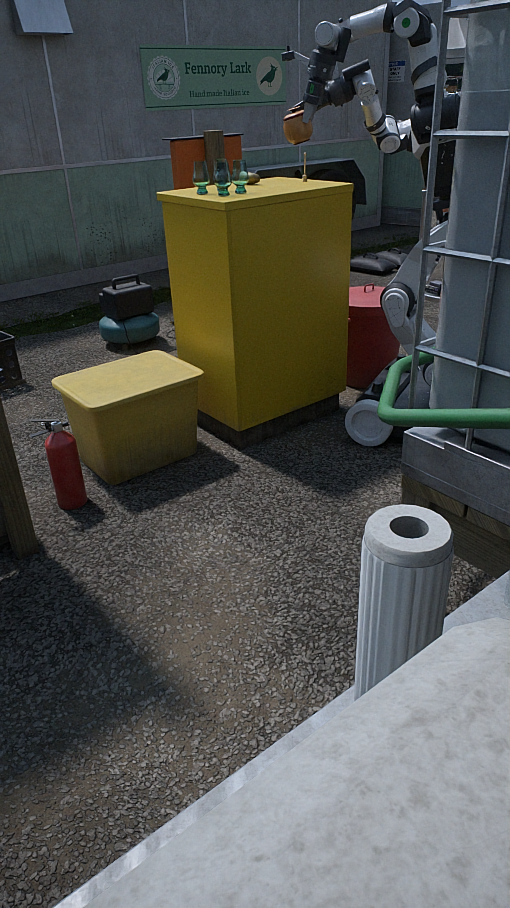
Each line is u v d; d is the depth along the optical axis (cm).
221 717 153.8
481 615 72.3
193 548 212.8
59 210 503.8
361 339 310.7
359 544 211.1
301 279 256.5
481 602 74.1
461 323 139.1
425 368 265.2
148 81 510.2
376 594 45.9
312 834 12.9
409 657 47.4
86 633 180.2
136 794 137.4
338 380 292.6
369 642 48.4
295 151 622.9
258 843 13.0
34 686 164.3
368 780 13.8
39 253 506.1
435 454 152.1
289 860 12.5
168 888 12.5
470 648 17.6
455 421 129.7
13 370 343.2
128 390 241.1
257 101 577.0
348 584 194.0
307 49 590.4
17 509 203.8
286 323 260.0
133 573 202.6
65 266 522.8
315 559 205.2
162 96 521.5
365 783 13.8
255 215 231.7
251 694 159.4
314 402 287.8
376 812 13.2
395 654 47.4
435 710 15.5
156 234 562.9
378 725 15.5
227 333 247.7
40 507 238.5
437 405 151.9
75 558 210.5
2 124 457.6
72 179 501.5
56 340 411.3
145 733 150.7
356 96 645.0
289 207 239.9
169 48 511.1
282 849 12.7
